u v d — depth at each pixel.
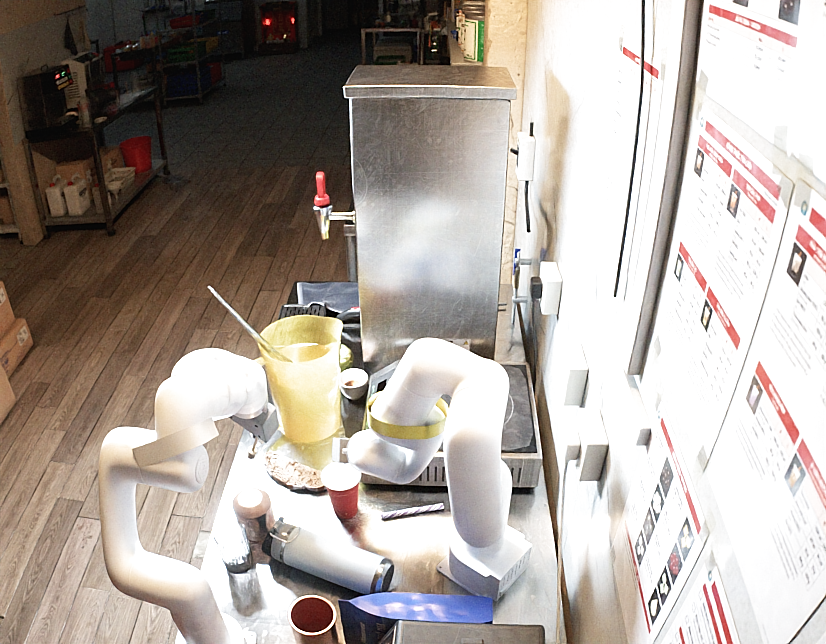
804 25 0.379
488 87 1.266
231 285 3.698
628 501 0.842
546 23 1.488
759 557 0.456
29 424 2.652
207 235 4.251
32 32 3.768
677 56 0.608
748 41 0.474
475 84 1.281
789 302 0.438
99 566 2.051
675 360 0.692
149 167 4.999
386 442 1.083
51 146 4.311
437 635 0.899
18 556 2.030
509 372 1.570
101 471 0.859
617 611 0.846
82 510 2.263
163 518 2.271
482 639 0.873
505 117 1.310
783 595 0.407
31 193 4.100
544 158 1.589
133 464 0.849
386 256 1.495
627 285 0.890
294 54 9.798
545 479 1.537
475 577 1.146
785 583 0.407
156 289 3.665
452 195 1.410
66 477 2.401
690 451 0.637
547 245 1.559
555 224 1.451
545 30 1.508
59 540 2.124
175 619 0.893
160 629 1.865
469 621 0.971
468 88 1.268
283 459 1.452
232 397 0.965
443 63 4.192
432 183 1.396
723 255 0.563
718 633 0.509
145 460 0.844
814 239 0.399
